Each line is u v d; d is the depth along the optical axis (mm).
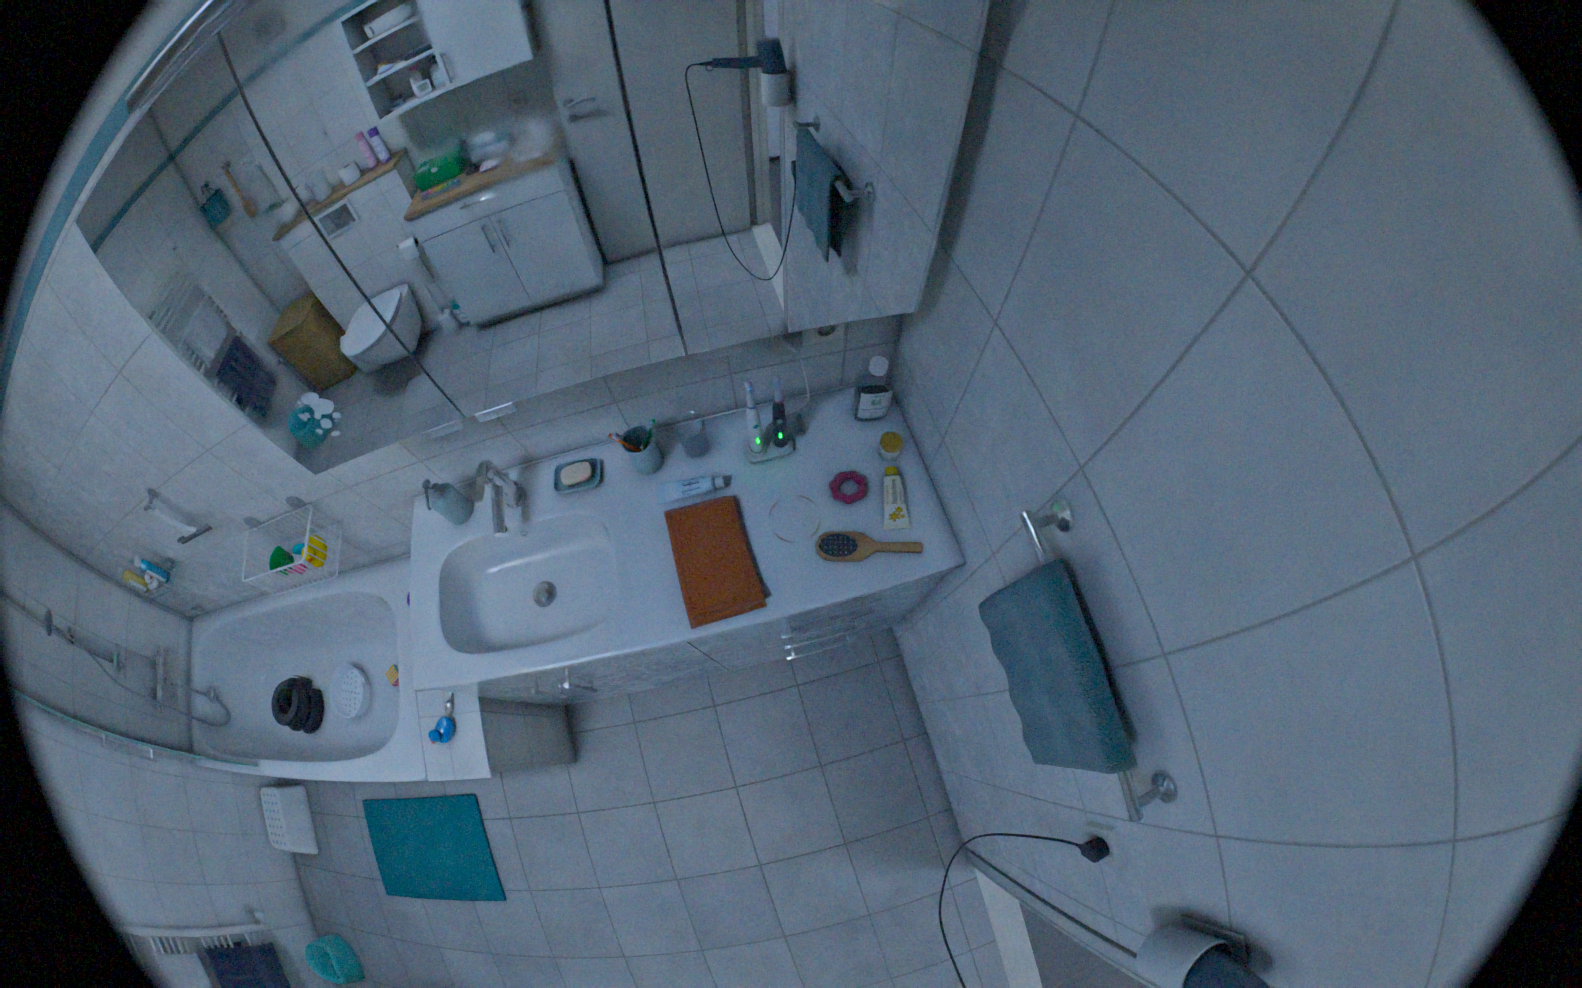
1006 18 380
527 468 1067
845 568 983
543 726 1382
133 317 236
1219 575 372
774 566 982
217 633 1054
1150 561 471
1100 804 610
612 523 1013
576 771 1500
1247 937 262
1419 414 152
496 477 922
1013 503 754
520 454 1035
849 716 1632
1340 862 180
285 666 1375
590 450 1090
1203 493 380
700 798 1488
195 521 674
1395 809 141
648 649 914
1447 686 123
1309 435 253
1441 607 139
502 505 932
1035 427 645
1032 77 400
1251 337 287
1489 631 92
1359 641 215
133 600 647
